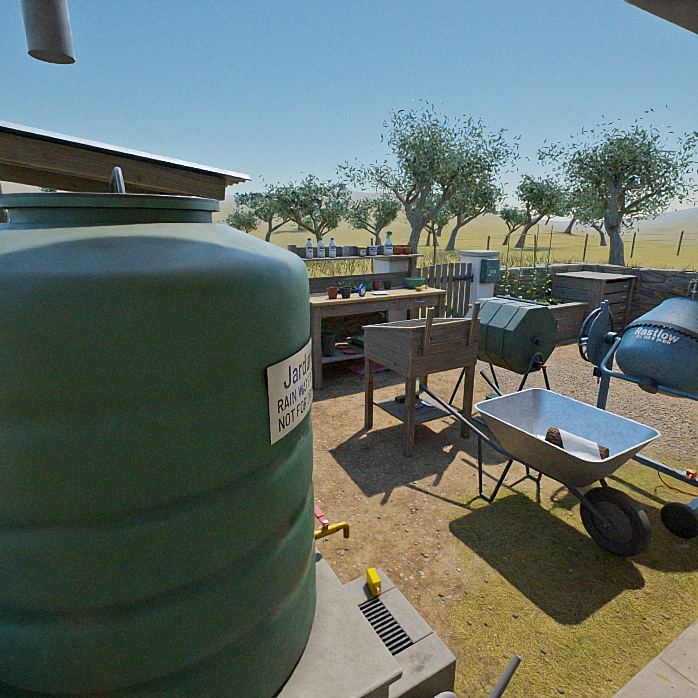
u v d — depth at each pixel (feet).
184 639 2.328
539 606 6.029
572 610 5.962
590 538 7.337
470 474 9.222
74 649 2.160
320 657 3.177
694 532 7.116
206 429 2.140
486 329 10.813
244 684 2.648
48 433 1.871
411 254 16.481
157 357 1.932
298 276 2.617
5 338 1.742
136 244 2.075
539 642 5.507
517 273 20.644
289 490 2.720
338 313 13.658
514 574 6.579
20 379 1.790
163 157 4.353
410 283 15.923
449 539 7.306
